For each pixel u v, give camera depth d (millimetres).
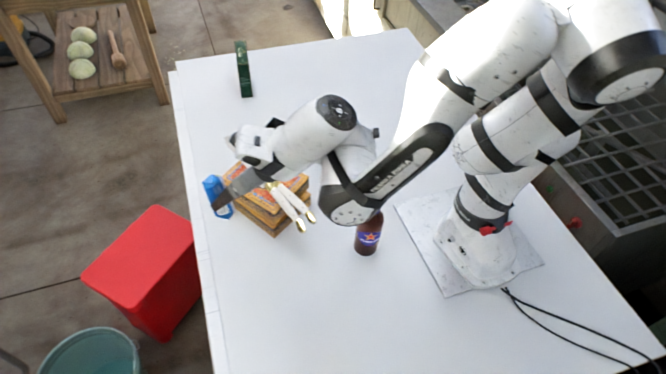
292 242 1077
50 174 2297
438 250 1067
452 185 1217
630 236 1190
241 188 792
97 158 2381
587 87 506
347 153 707
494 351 928
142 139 2486
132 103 2676
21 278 1922
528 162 818
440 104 566
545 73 677
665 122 1566
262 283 1004
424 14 1843
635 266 1493
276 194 1033
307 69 1529
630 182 1537
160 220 1622
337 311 968
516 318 977
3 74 2796
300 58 1569
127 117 2596
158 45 3074
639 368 1789
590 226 1226
